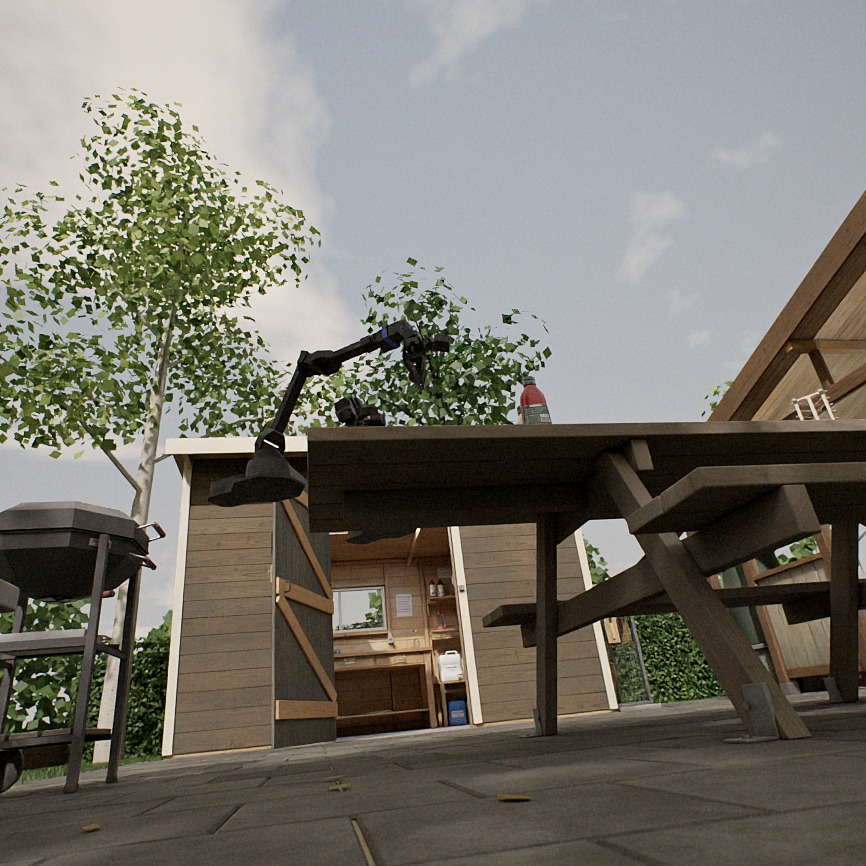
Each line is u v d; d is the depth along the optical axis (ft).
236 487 5.759
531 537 18.580
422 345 5.525
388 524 6.804
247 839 1.893
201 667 15.624
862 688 15.111
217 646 15.902
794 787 1.821
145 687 25.801
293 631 13.896
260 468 5.752
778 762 2.434
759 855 1.124
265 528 17.468
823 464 3.644
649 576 4.959
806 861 1.061
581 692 16.786
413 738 11.756
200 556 16.845
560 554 18.479
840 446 5.899
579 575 18.276
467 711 24.348
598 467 5.497
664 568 4.479
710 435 5.336
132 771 9.204
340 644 25.629
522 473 5.748
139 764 13.242
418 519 6.740
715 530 4.131
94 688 25.184
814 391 17.174
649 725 6.708
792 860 1.074
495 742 6.642
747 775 2.159
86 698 5.628
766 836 1.259
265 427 27.912
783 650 16.603
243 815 2.479
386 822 1.925
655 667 29.476
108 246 25.638
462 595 17.430
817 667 15.459
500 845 1.420
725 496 3.645
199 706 15.226
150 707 25.504
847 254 13.518
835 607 7.725
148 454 25.046
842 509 4.191
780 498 3.548
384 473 5.427
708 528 4.205
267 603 16.568
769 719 3.436
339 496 5.851
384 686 25.163
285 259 31.592
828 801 1.567
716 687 29.347
